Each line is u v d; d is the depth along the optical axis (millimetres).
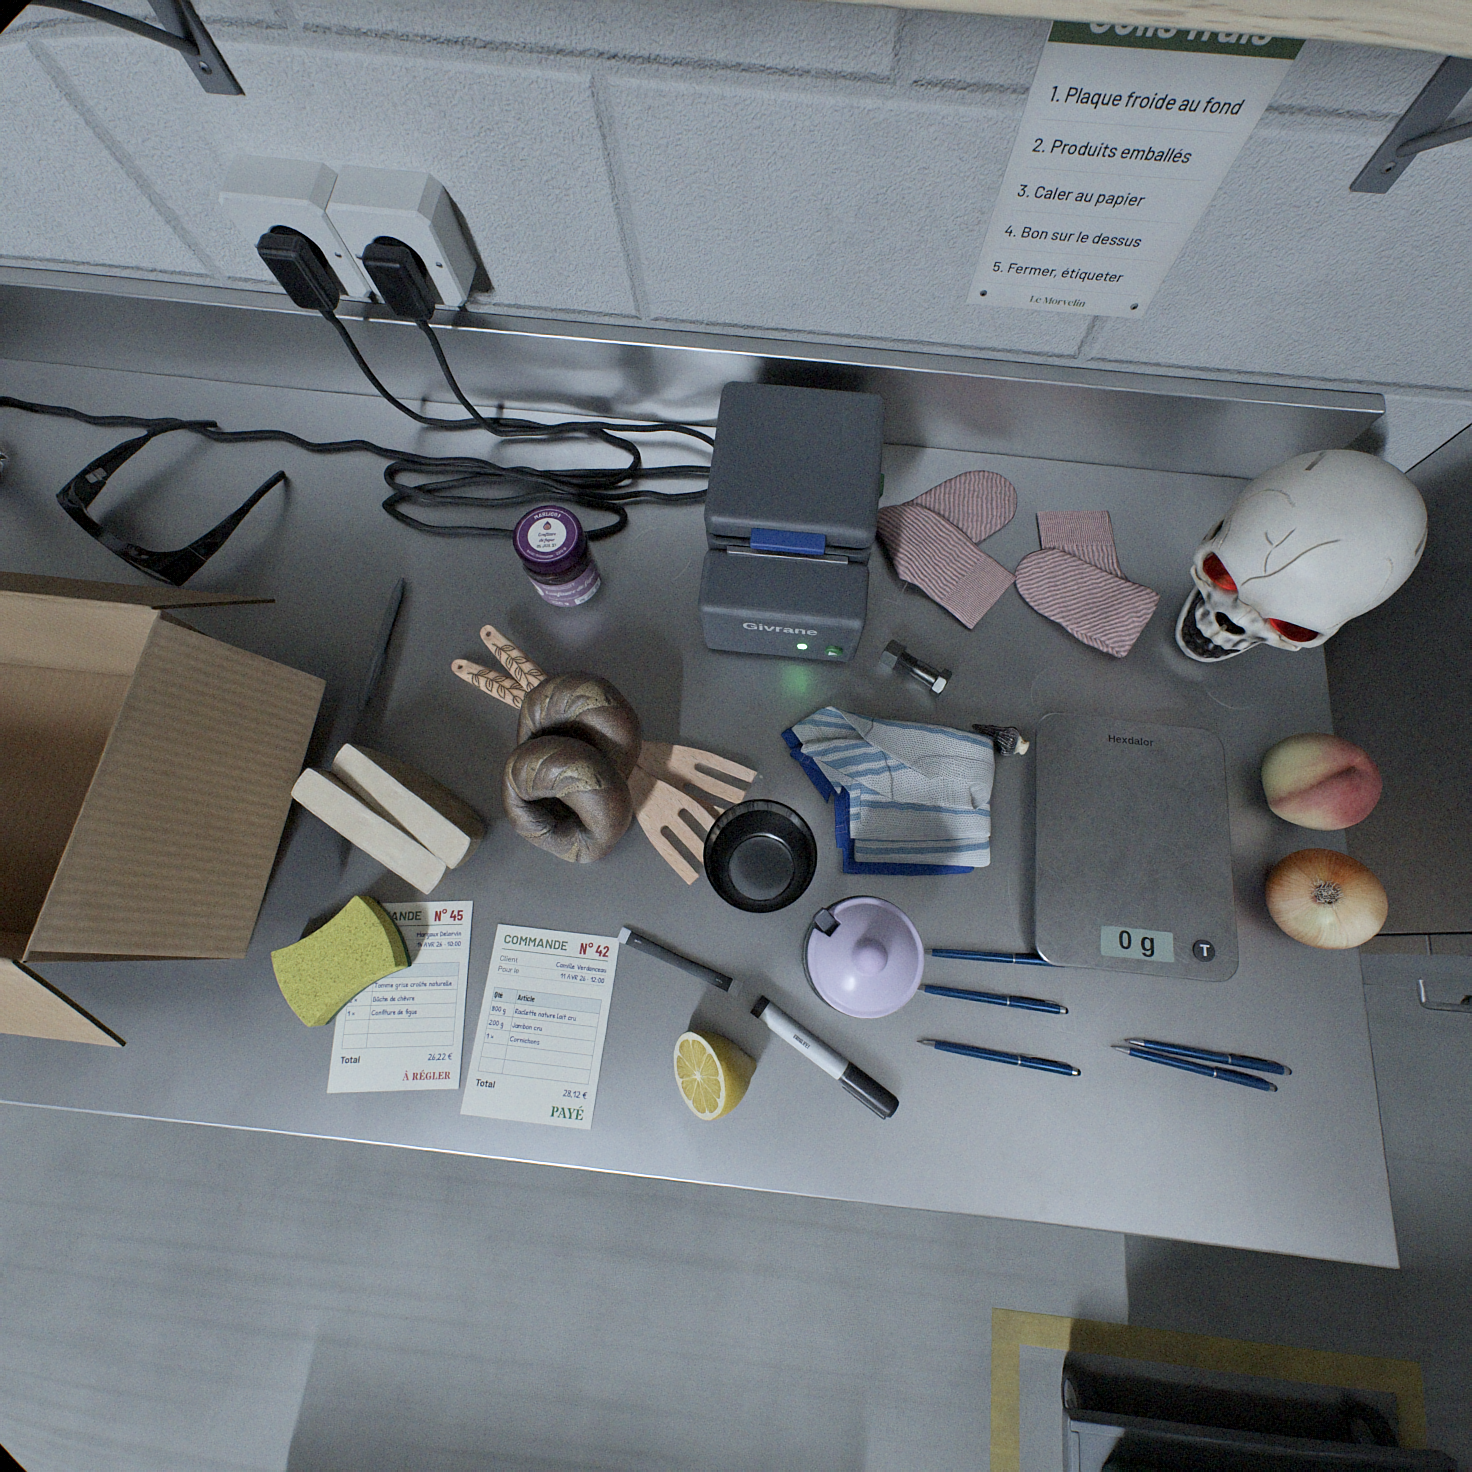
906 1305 1298
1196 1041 588
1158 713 668
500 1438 1239
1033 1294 1304
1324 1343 1289
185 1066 576
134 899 480
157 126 542
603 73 476
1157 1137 568
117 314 693
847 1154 563
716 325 659
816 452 585
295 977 569
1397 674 723
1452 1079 1413
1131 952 590
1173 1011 594
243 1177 1346
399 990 593
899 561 691
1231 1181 559
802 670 676
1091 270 564
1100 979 601
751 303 632
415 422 751
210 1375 1261
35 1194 1336
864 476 580
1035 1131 568
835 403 597
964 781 611
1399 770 708
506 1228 1326
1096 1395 1263
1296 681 678
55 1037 510
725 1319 1289
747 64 463
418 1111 568
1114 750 638
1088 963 587
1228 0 198
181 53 486
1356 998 598
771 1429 1245
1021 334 633
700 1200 1342
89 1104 568
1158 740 641
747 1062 552
